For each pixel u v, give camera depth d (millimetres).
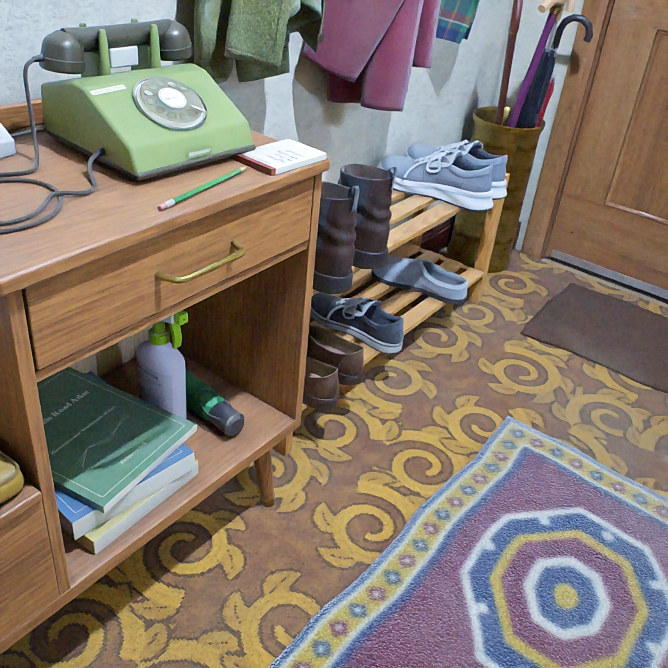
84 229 784
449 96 2078
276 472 1489
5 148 926
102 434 1112
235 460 1201
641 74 2045
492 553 1356
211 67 1214
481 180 1712
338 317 1735
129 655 1124
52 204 828
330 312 1738
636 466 1608
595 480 1550
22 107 1012
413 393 1756
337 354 1548
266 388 1314
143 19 1142
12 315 721
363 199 1371
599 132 2177
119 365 1382
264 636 1174
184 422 1153
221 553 1304
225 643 1157
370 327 1679
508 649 1189
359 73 1444
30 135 1007
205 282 943
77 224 792
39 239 755
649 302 2262
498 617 1239
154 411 1168
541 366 1906
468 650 1181
